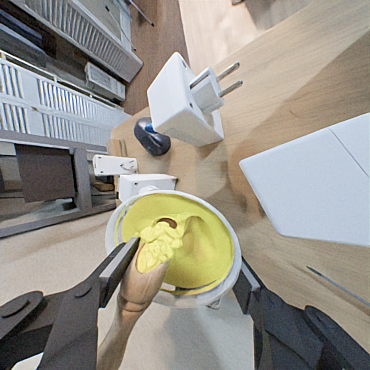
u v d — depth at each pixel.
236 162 0.147
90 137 1.401
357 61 0.085
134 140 0.310
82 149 0.451
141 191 0.153
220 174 0.163
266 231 0.133
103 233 0.365
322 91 0.097
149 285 0.061
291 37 0.105
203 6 0.243
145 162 0.286
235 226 0.156
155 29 1.301
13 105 0.951
